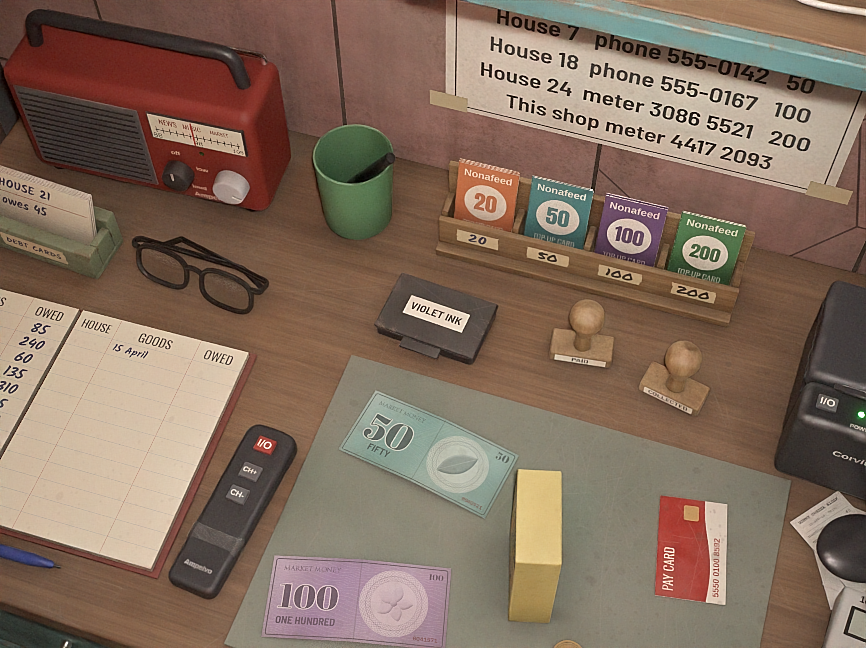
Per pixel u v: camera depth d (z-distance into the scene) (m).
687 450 1.013
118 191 1.173
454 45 1.051
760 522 0.975
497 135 1.131
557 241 1.101
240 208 1.161
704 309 1.082
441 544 0.966
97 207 1.106
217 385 1.042
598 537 0.969
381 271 1.118
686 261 1.071
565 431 1.022
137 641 0.926
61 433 1.017
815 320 1.033
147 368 1.052
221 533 0.956
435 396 1.042
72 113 1.097
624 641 0.922
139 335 1.071
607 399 1.041
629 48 0.990
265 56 1.072
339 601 0.936
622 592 0.943
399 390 1.046
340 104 1.169
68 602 0.944
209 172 1.116
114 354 1.060
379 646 0.921
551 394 1.044
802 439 0.943
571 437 1.019
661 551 0.961
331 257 1.127
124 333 1.072
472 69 1.067
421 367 1.060
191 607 0.941
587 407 1.037
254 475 0.982
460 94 1.098
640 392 1.045
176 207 1.162
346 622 0.926
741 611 0.934
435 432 1.016
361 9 1.058
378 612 0.931
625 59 1.000
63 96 1.082
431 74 1.094
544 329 1.081
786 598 0.941
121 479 0.993
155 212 1.159
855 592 0.914
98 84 1.068
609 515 0.979
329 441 1.019
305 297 1.102
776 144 1.021
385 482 0.997
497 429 1.024
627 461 1.006
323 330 1.082
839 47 0.655
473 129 1.135
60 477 0.994
